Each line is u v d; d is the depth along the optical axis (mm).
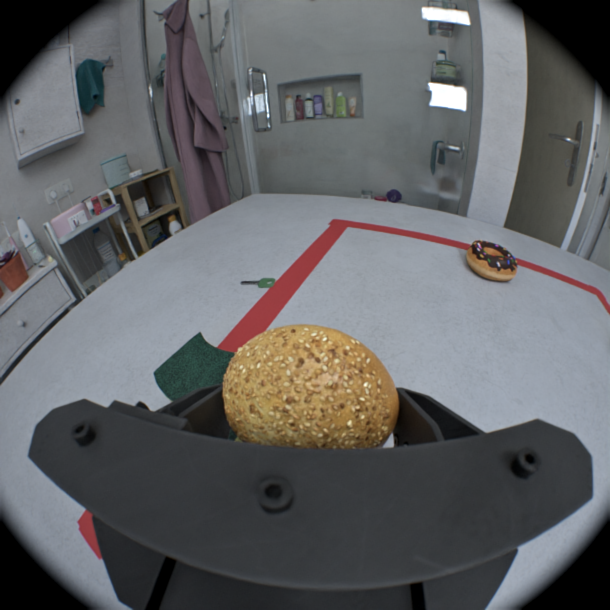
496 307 250
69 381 197
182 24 357
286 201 646
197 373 181
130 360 226
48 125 362
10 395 161
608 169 443
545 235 543
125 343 247
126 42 441
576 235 902
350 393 68
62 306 553
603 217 639
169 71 470
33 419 145
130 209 782
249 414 72
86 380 201
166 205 1060
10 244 443
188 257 414
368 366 74
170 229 1050
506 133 361
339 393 68
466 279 301
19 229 439
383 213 523
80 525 79
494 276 281
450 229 448
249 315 272
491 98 321
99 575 51
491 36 189
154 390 196
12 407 147
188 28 370
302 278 323
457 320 240
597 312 209
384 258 354
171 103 556
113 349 240
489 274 283
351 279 315
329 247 391
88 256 875
